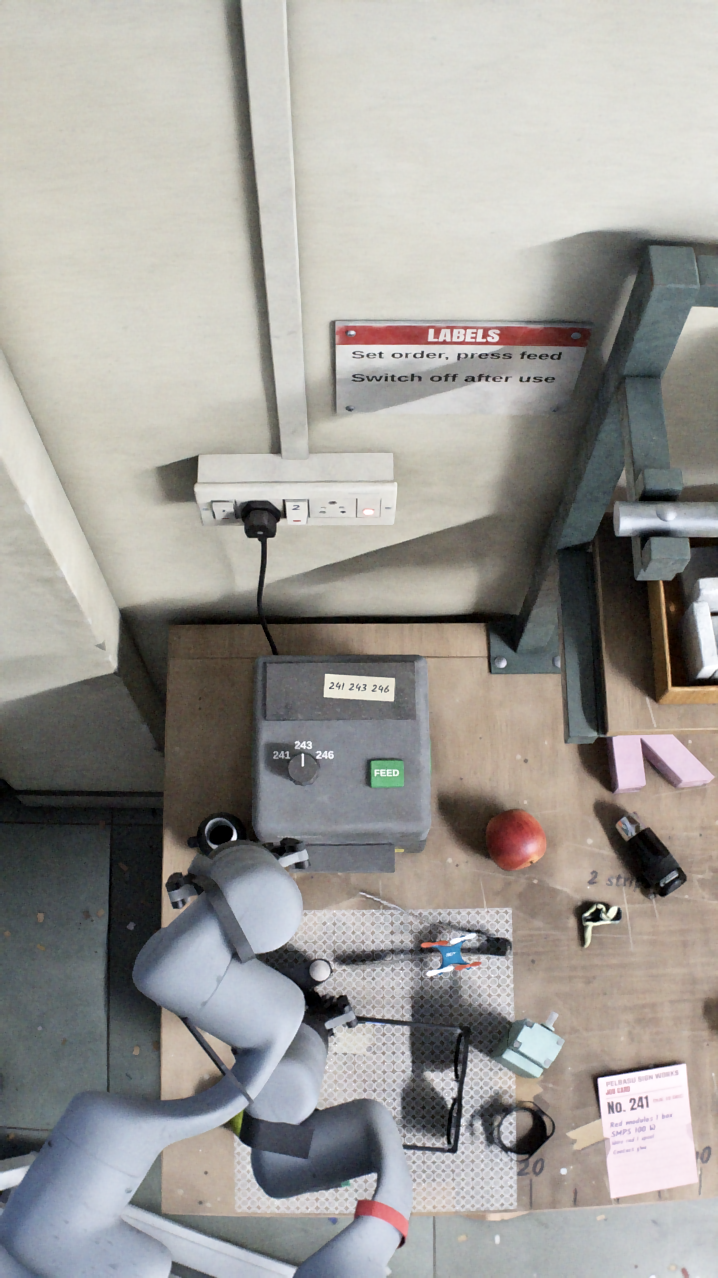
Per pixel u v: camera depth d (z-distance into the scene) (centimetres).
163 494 134.2
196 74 76.0
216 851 120.9
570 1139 146.5
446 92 78.0
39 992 228.8
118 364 109.5
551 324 103.6
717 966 153.1
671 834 158.4
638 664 127.6
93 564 148.3
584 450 115.8
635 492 97.0
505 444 124.3
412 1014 151.5
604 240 93.0
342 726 146.6
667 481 94.1
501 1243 214.7
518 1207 143.9
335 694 147.3
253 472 125.1
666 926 154.8
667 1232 214.8
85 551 143.6
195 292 99.4
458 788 160.2
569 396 114.4
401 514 139.6
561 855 157.6
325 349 107.9
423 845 152.0
